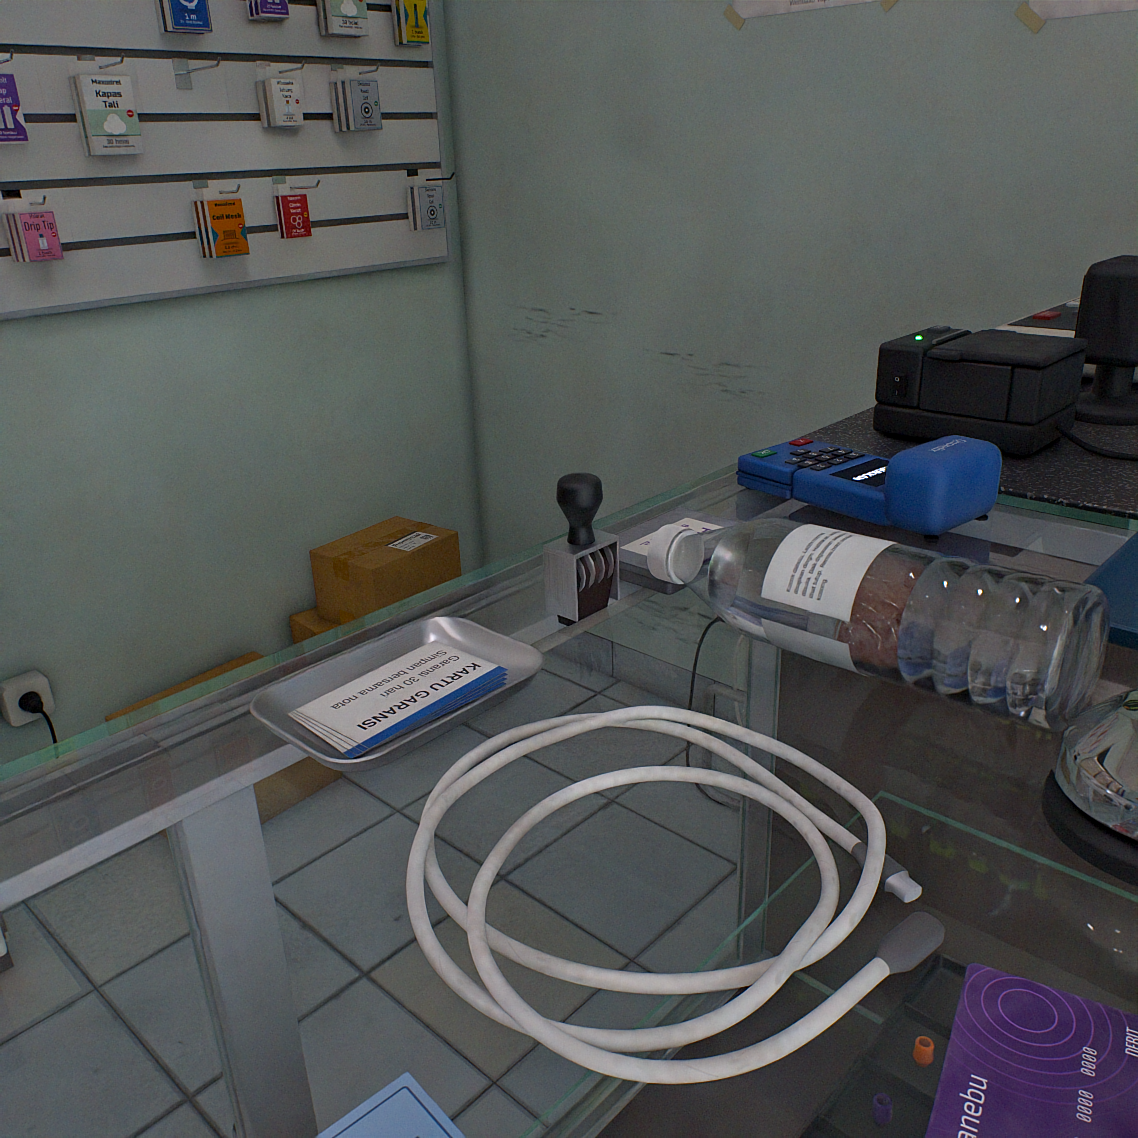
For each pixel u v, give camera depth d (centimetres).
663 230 193.9
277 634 223.1
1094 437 86.8
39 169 164.2
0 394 170.1
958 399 83.2
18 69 158.6
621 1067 28.4
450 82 220.5
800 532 49.9
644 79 186.4
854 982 30.7
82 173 169.0
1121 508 70.4
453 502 252.3
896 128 157.7
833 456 74.9
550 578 55.7
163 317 187.2
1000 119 147.1
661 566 56.3
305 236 197.1
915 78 153.5
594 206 203.6
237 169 188.5
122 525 191.1
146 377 187.6
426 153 218.5
